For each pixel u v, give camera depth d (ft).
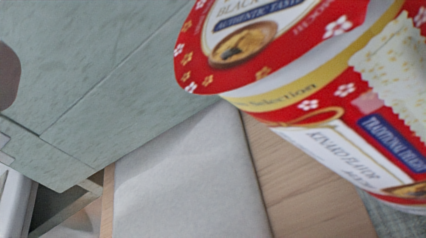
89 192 1.499
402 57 0.273
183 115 0.868
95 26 0.731
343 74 0.293
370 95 0.306
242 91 0.337
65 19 0.733
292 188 0.623
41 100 0.949
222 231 0.698
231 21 0.364
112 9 0.692
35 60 0.840
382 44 0.272
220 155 0.791
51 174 1.231
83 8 0.704
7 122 1.044
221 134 0.818
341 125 0.339
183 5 0.652
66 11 0.717
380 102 0.311
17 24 0.768
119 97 0.865
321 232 0.551
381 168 0.382
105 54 0.782
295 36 0.282
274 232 0.616
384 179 0.400
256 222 0.644
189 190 0.827
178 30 0.687
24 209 1.427
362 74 0.288
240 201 0.693
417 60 0.276
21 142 1.113
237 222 0.678
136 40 0.737
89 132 1.000
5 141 1.117
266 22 0.318
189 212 0.796
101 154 1.072
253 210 0.660
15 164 1.229
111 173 1.185
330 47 0.276
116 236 0.997
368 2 0.241
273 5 0.320
